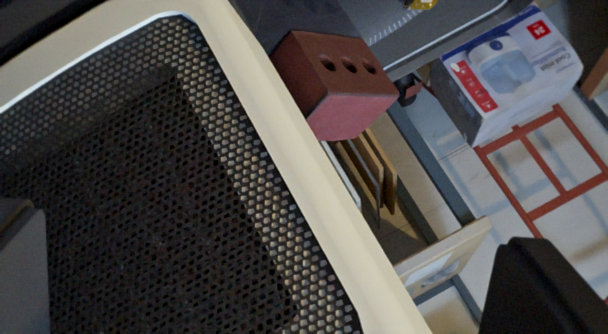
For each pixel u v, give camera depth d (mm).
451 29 505
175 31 284
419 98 2696
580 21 2724
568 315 80
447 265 2014
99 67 284
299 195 249
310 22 397
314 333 233
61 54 287
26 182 297
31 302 95
